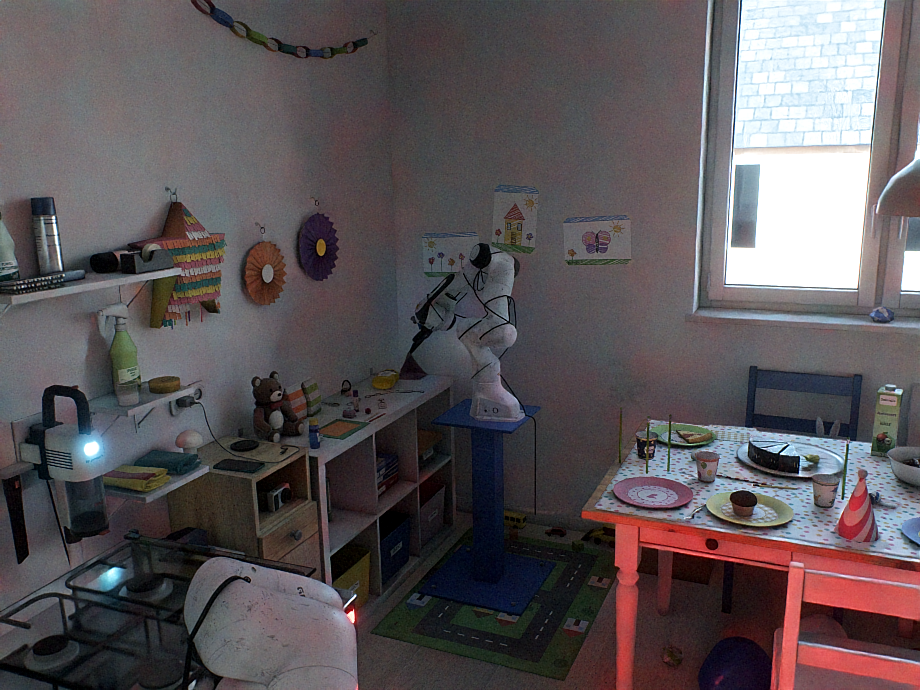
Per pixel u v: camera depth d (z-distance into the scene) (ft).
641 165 11.004
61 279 6.536
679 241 11.017
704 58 10.394
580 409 12.142
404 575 11.131
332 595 2.971
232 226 9.238
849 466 8.415
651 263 11.236
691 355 11.287
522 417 10.376
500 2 11.306
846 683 6.475
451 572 11.265
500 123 11.685
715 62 10.875
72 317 7.335
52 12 6.923
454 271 12.493
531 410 10.697
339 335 11.508
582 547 11.869
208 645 2.434
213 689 4.303
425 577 11.225
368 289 12.160
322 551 9.180
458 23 11.617
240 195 9.325
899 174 7.053
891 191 7.020
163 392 7.712
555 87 11.250
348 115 11.298
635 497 7.738
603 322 11.702
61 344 7.249
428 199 12.413
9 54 6.591
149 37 7.918
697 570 10.903
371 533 10.377
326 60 10.709
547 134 11.439
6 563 6.909
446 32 11.719
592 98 11.077
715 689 8.334
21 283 6.197
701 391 11.340
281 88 9.876
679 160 10.789
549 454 12.515
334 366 11.447
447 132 12.048
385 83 12.171
